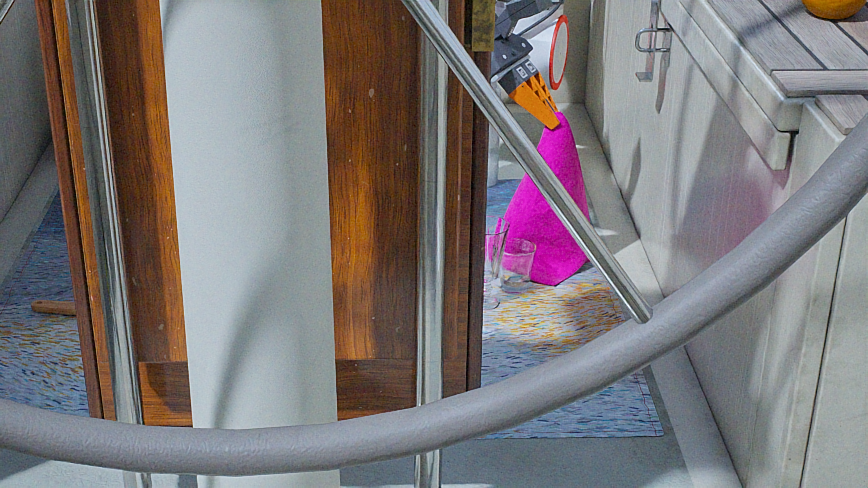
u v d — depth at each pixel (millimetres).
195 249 869
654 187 1686
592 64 2172
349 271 1069
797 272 1108
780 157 1115
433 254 1037
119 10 962
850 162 702
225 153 824
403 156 1024
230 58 796
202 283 878
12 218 1824
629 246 1760
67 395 1416
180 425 1180
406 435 770
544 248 1662
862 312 1078
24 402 1403
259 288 868
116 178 1007
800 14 1295
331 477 979
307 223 868
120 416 1098
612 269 735
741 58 1211
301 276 879
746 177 1261
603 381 756
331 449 773
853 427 1131
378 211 1045
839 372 1104
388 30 976
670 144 1591
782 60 1162
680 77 1535
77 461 770
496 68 1551
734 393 1310
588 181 1958
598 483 1283
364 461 778
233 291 869
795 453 1148
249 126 816
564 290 1641
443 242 1038
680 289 750
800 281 1100
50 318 1567
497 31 1577
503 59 1563
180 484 1276
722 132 1348
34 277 1661
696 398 1424
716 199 1374
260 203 841
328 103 1001
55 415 772
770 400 1189
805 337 1093
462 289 1126
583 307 1602
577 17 2196
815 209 711
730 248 1321
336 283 1074
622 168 1909
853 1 1250
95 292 1069
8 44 1858
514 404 763
